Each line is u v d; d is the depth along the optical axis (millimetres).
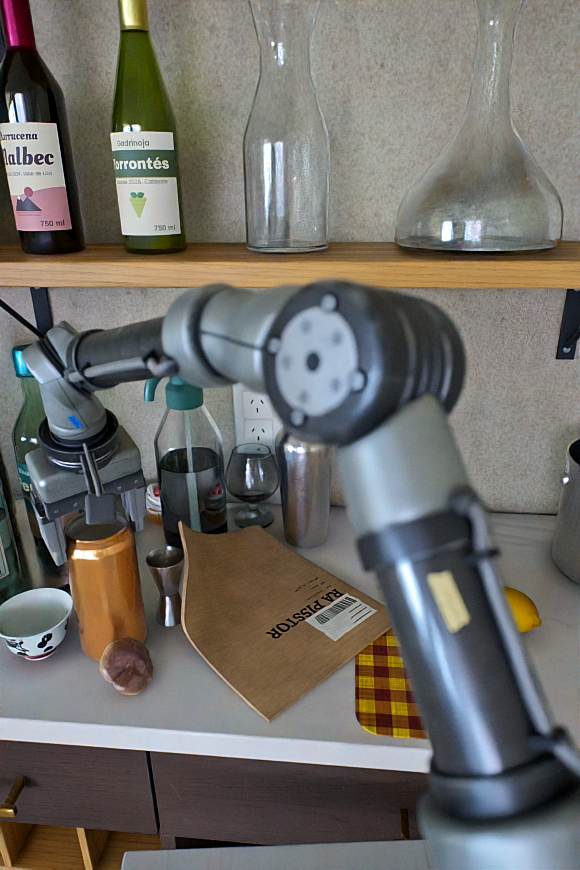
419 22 720
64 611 700
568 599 761
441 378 270
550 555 849
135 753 626
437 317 278
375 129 769
